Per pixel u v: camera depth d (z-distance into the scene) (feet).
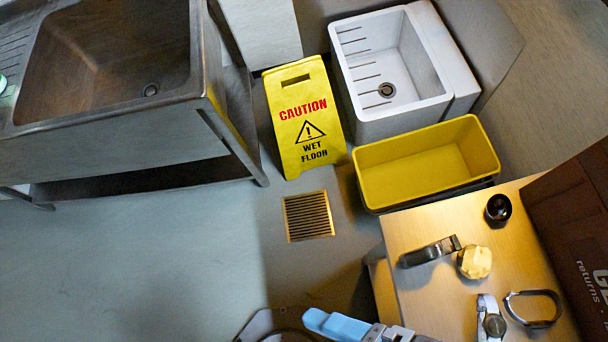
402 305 1.464
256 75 5.968
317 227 4.322
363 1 4.679
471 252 1.401
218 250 4.574
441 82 3.826
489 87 3.450
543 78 2.488
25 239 5.626
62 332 4.446
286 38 5.258
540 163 2.683
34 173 3.874
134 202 5.423
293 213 4.541
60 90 4.051
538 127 2.657
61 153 3.371
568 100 2.213
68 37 4.364
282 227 4.485
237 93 5.212
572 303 1.134
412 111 3.809
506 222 1.486
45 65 3.894
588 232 1.034
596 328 0.984
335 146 4.400
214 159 4.719
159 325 4.171
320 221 4.355
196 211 5.018
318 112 3.977
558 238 1.224
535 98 2.645
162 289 4.466
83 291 4.761
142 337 4.128
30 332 4.564
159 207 5.240
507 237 1.446
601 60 1.822
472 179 3.283
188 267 4.553
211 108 2.855
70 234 5.423
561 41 2.187
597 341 0.974
